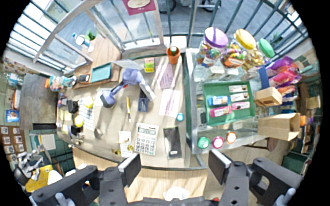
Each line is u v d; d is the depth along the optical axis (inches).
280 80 8.19
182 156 16.08
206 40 9.75
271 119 8.60
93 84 20.04
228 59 11.96
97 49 21.77
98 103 20.28
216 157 2.57
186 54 16.50
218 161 2.37
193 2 8.62
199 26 58.67
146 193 19.37
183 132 16.74
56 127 23.15
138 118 18.32
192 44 57.15
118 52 20.06
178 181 18.93
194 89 15.41
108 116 19.40
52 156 25.04
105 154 18.35
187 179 18.68
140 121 18.18
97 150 18.79
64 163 31.72
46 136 24.92
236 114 13.35
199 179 18.17
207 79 23.21
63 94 23.87
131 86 19.46
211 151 3.09
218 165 2.32
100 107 20.05
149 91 16.80
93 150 18.97
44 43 7.53
